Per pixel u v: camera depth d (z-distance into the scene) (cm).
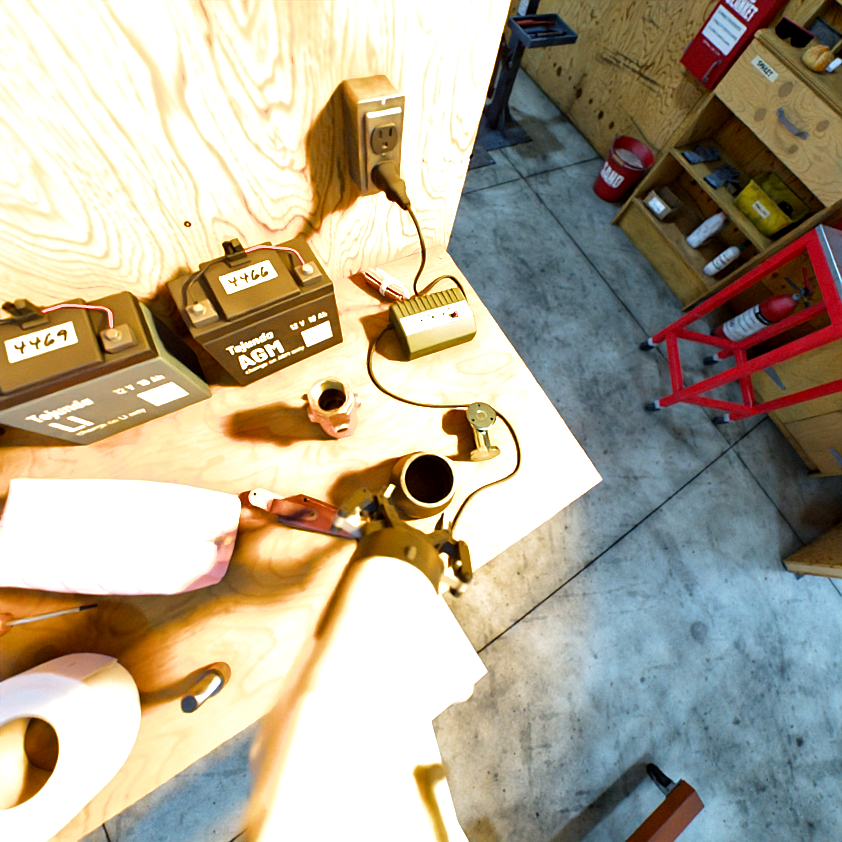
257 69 28.3
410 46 32.6
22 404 32.2
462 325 53.6
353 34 29.5
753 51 125.0
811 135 122.8
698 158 162.0
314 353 52.0
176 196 33.7
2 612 36.6
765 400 176.2
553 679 125.3
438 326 52.1
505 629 127.8
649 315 190.4
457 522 48.3
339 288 57.0
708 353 189.8
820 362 149.6
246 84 28.8
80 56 22.7
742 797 123.7
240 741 104.0
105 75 24.1
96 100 24.9
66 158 26.8
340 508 27.9
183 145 30.3
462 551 31.7
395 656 15.1
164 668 37.8
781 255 114.8
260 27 26.1
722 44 148.9
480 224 188.7
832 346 143.7
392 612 17.3
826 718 138.4
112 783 34.1
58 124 24.9
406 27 31.0
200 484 44.3
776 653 143.3
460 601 128.1
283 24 26.6
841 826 126.4
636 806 117.1
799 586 155.2
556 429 56.1
